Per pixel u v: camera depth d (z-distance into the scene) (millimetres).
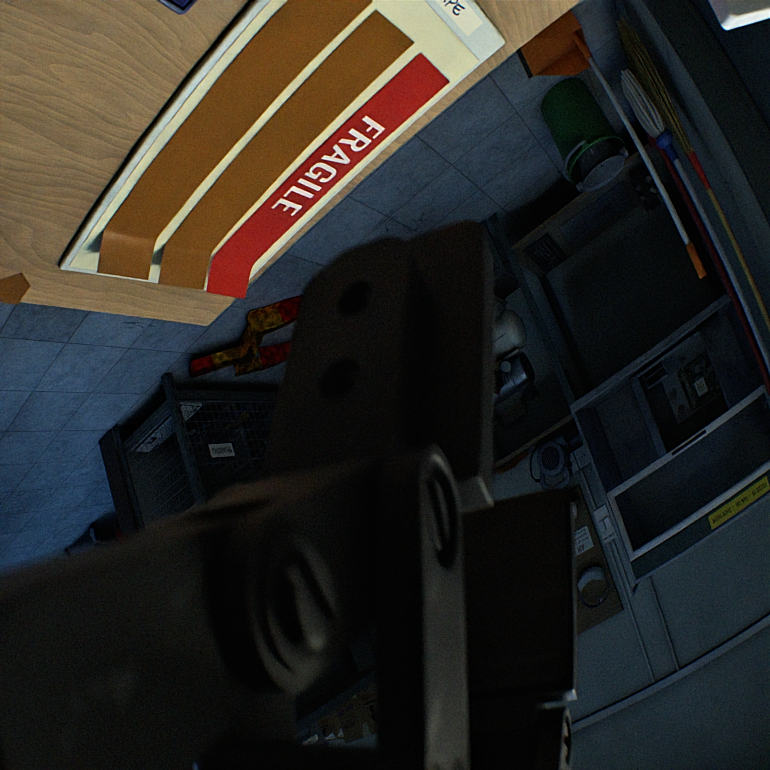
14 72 260
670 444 2747
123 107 326
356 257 92
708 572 2804
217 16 307
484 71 458
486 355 82
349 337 83
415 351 82
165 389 2601
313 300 91
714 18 1182
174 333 2368
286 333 2873
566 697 114
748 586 2683
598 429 2955
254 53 336
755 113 1215
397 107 442
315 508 53
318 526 53
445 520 67
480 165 2384
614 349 3107
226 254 501
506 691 117
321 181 479
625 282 3080
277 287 2471
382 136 465
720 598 2760
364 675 3144
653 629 2939
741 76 1220
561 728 110
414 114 460
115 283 465
